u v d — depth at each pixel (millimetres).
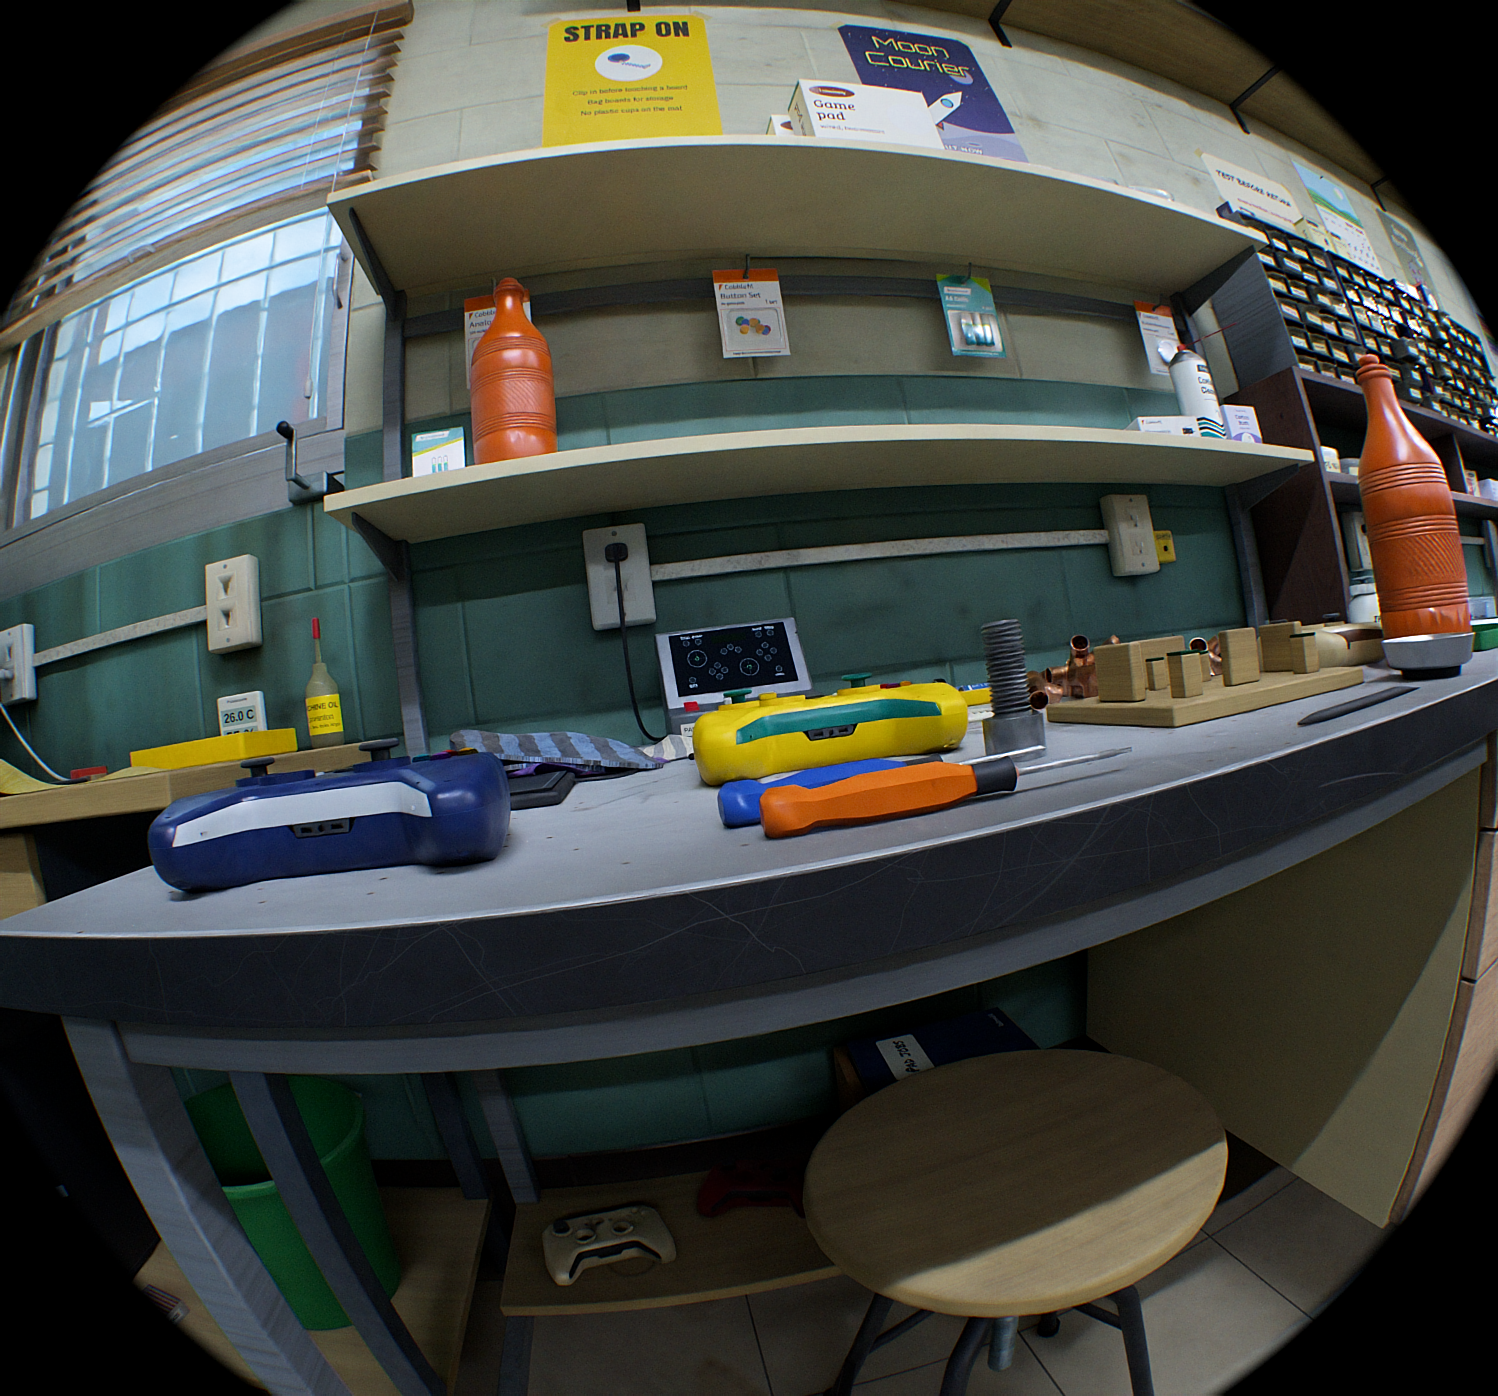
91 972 164
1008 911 208
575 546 886
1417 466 363
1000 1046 794
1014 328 972
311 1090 722
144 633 776
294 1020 177
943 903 205
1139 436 777
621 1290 634
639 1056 897
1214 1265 588
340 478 925
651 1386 597
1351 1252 476
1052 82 1002
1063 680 691
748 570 903
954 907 206
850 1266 349
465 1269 660
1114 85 1030
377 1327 410
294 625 830
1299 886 527
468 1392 559
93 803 359
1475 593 1203
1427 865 374
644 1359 648
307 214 900
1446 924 347
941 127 959
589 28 866
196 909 206
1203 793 220
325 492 822
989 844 207
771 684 759
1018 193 746
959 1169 422
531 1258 691
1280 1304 463
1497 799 305
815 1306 731
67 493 836
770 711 420
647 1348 670
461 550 863
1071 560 983
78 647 754
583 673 886
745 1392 581
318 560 834
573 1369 625
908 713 408
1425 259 1242
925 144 703
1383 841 424
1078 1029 994
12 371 717
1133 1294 366
